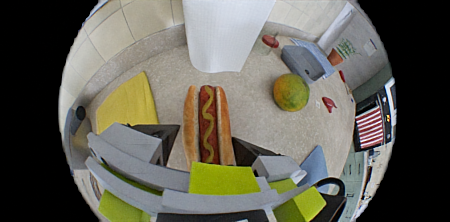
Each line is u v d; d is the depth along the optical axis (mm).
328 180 96
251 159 78
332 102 227
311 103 218
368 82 310
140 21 96
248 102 184
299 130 183
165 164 67
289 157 80
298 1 155
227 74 199
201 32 109
